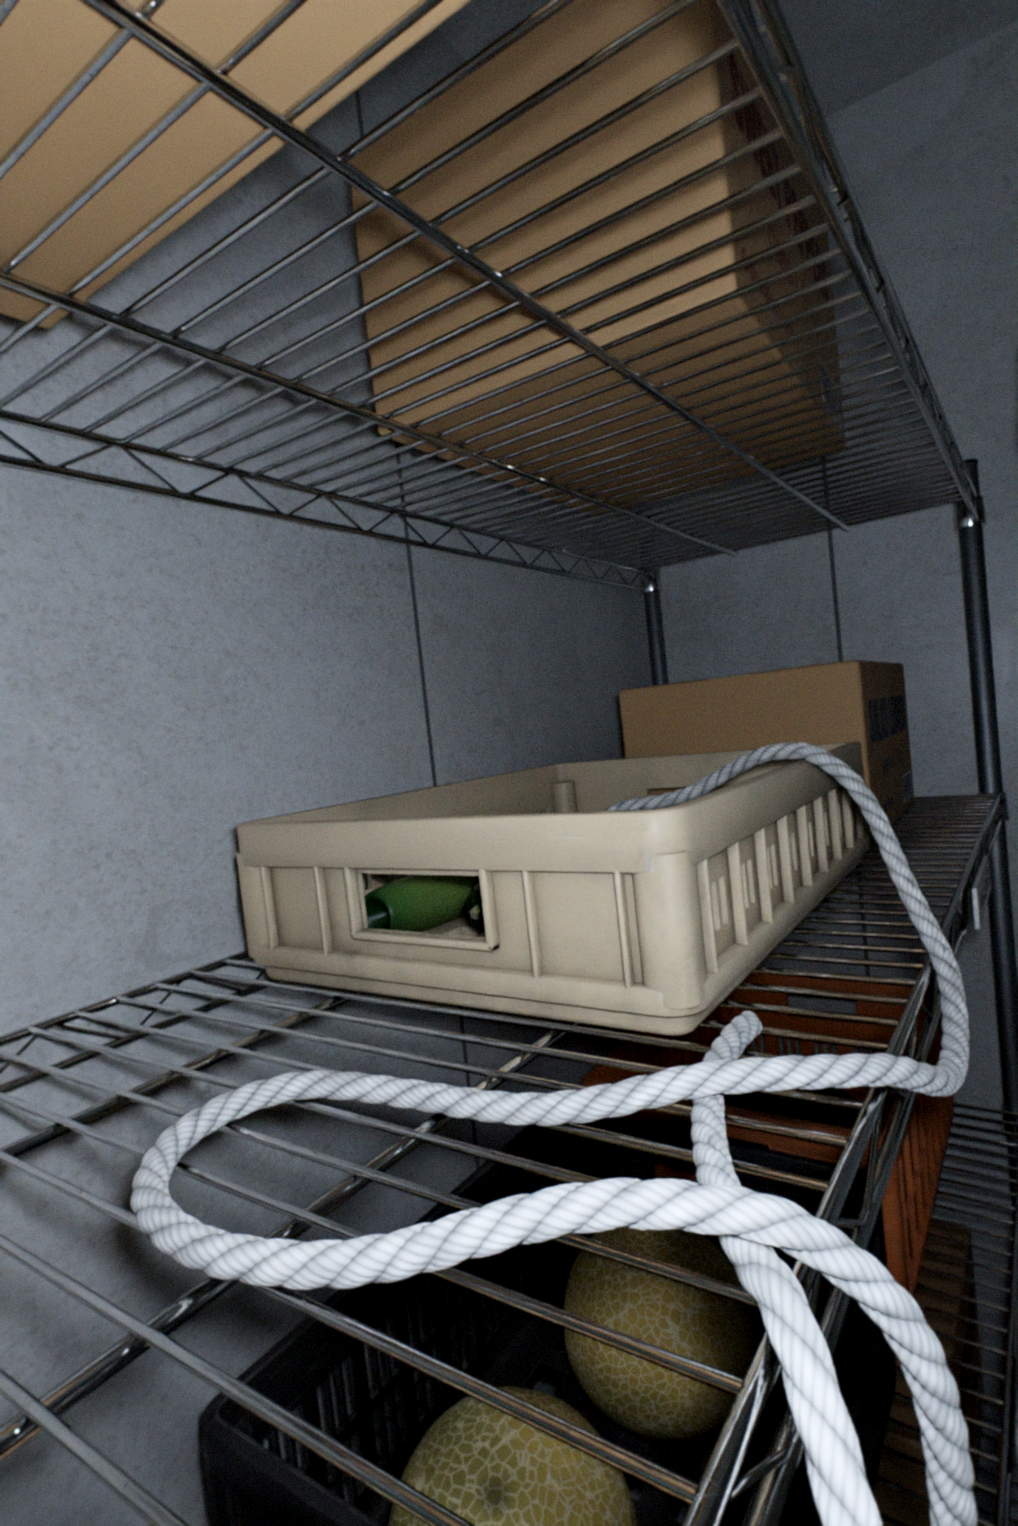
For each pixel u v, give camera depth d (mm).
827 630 1130
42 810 483
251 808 608
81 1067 493
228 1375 181
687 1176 762
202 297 600
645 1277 562
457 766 821
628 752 837
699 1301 553
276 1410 169
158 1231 226
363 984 444
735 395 560
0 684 468
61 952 487
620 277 456
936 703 1062
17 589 479
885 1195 653
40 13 226
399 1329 573
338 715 688
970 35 956
